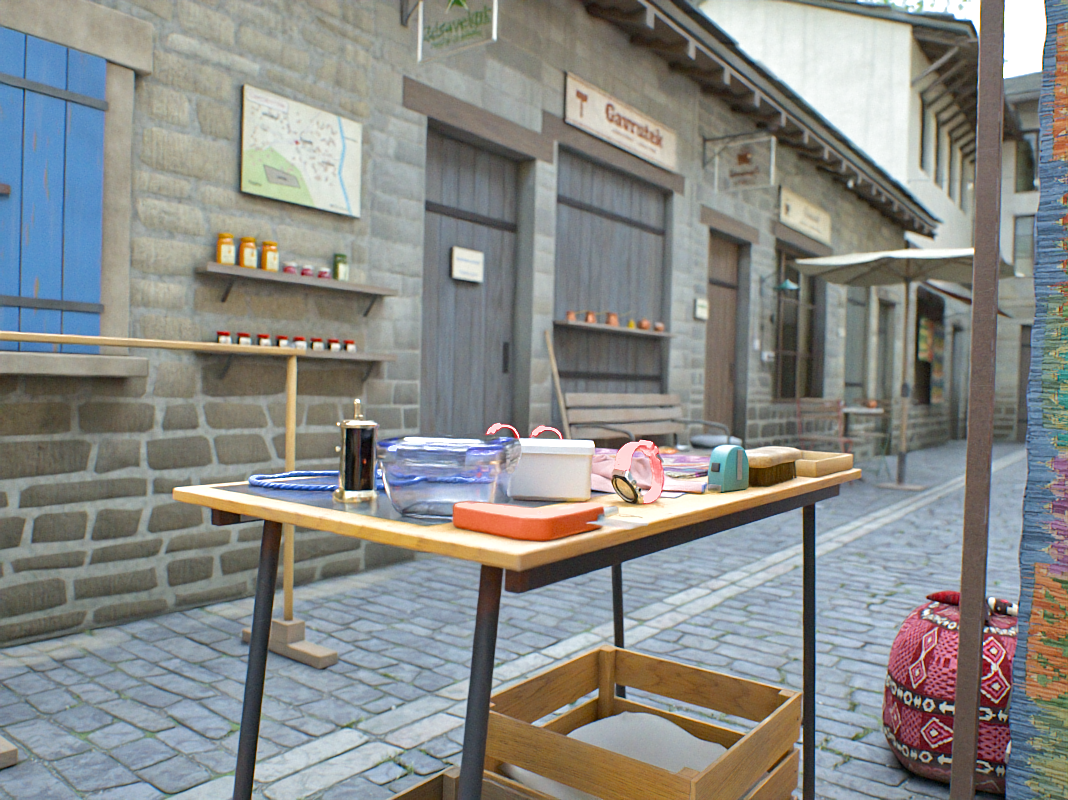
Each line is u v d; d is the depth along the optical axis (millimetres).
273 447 3378
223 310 3170
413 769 1871
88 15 2658
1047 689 1479
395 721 2134
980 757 1764
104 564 2836
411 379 3995
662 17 4951
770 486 1291
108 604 2851
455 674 2494
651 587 3640
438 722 2136
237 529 3256
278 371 3382
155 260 2943
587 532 849
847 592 3629
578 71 5030
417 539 817
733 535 4992
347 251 3650
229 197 3171
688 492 1193
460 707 2237
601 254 5447
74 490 2744
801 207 8189
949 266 7861
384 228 3817
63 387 2704
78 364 2625
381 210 3798
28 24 2513
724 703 1684
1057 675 1469
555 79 4845
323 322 3560
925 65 12514
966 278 8032
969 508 1545
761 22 13055
